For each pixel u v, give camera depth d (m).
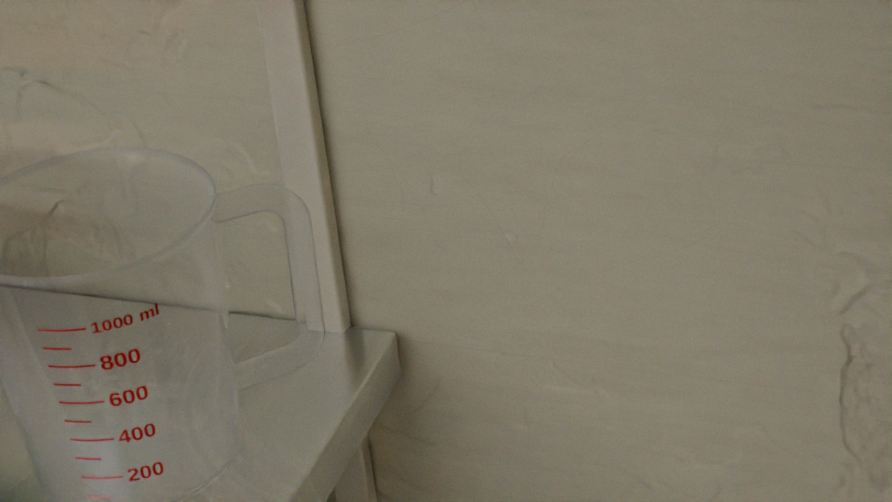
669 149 0.891
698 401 0.964
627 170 0.905
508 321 0.977
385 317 1.004
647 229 0.919
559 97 0.896
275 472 0.903
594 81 0.885
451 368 1.007
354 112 0.940
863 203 0.871
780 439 0.959
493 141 0.921
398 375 1.008
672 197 0.904
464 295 0.978
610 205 0.918
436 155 0.937
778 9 0.834
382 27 0.908
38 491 0.907
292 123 0.940
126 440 0.854
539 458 1.020
